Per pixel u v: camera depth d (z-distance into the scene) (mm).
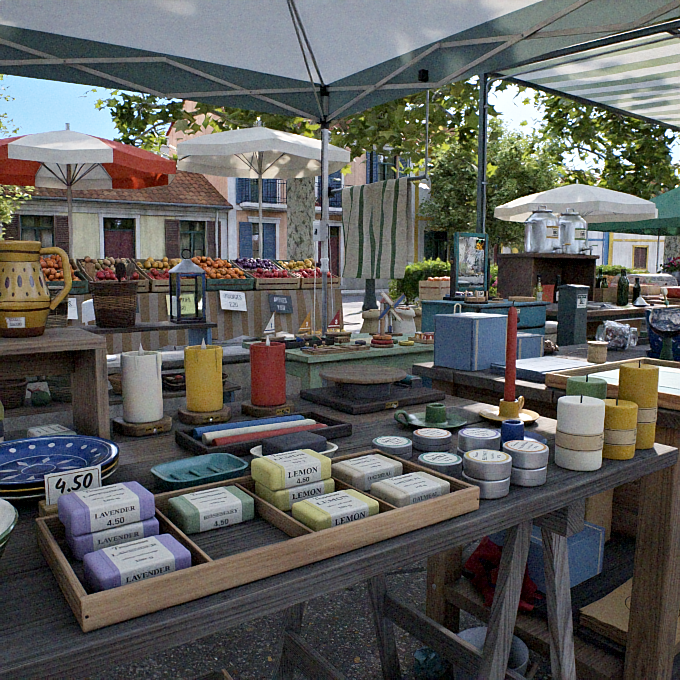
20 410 2281
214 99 3404
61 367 1097
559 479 870
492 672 932
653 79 4028
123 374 1086
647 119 5328
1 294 950
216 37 3133
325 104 3767
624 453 954
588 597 1535
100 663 486
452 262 3653
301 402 1355
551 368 1434
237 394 4007
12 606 531
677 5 2044
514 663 1437
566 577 1021
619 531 1889
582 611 1421
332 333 3368
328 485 768
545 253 4126
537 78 4265
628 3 2227
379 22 2963
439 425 1135
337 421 1112
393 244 3350
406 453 951
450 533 710
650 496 1164
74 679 475
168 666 1630
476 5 2648
